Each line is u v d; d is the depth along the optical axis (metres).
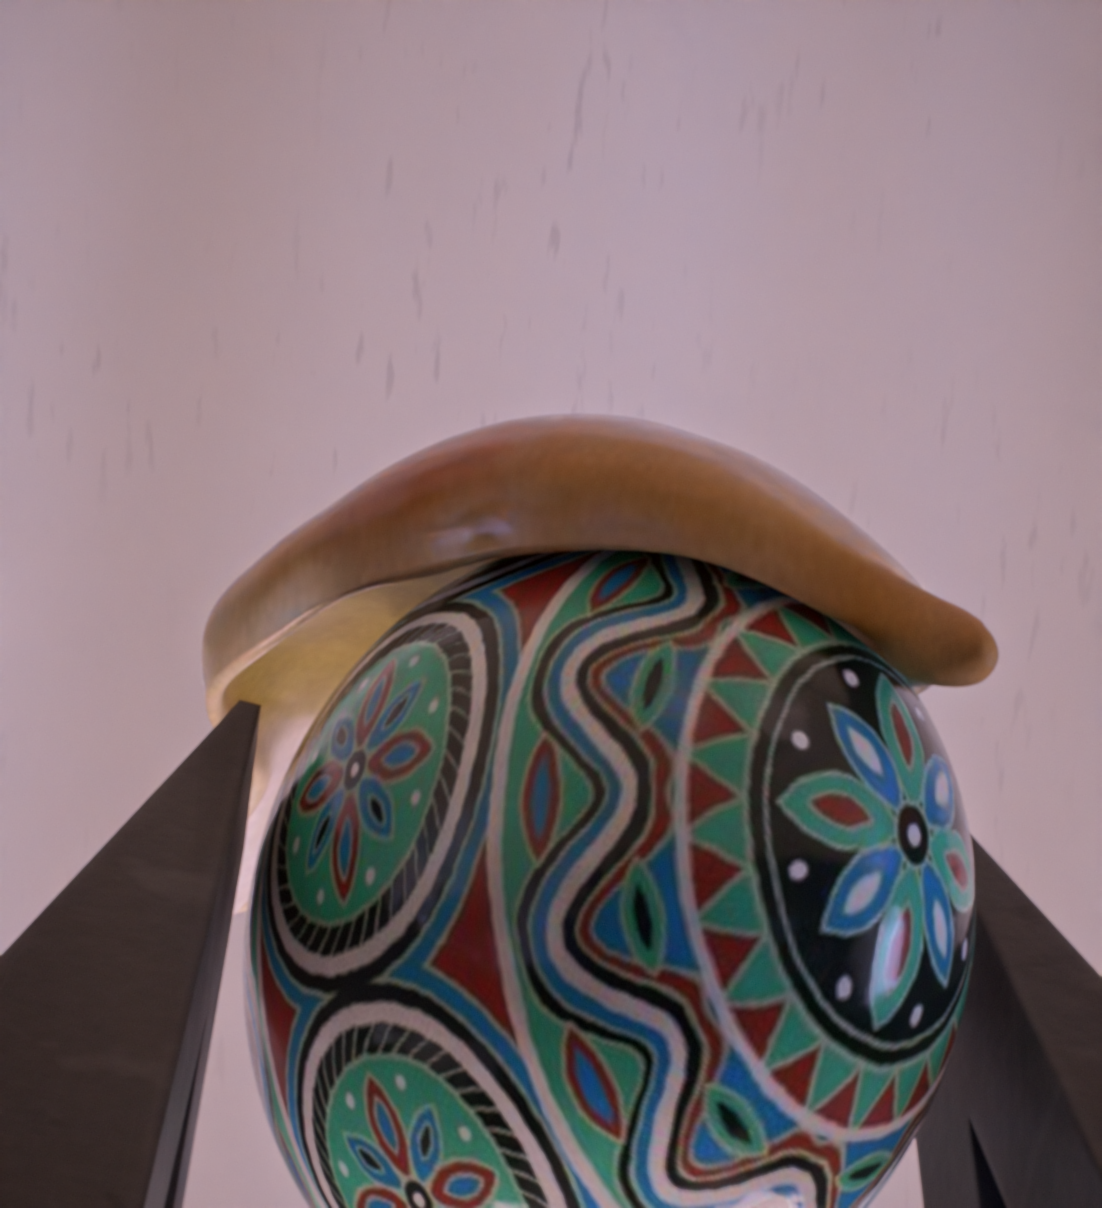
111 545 0.607
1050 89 0.606
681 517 0.163
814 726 0.157
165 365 0.597
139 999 0.150
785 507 0.164
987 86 0.605
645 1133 0.156
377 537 0.178
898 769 0.159
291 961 0.170
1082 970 0.172
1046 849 0.632
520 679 0.162
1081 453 0.617
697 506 0.163
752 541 0.162
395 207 0.582
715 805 0.155
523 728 0.160
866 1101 0.159
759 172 0.603
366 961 0.163
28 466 0.605
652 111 0.589
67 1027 0.147
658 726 0.157
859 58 0.601
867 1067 0.157
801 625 0.163
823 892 0.154
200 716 0.607
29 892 0.624
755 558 0.162
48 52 0.588
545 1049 0.156
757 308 0.609
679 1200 0.158
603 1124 0.157
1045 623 0.624
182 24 0.584
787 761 0.156
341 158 0.580
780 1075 0.155
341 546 0.182
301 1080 0.170
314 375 0.589
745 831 0.154
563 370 0.594
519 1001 0.157
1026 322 0.614
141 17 0.586
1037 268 0.612
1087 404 0.615
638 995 0.154
